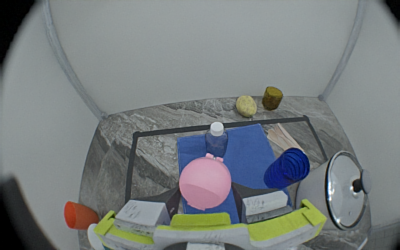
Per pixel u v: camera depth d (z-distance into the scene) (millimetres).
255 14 257
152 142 429
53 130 211
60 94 235
